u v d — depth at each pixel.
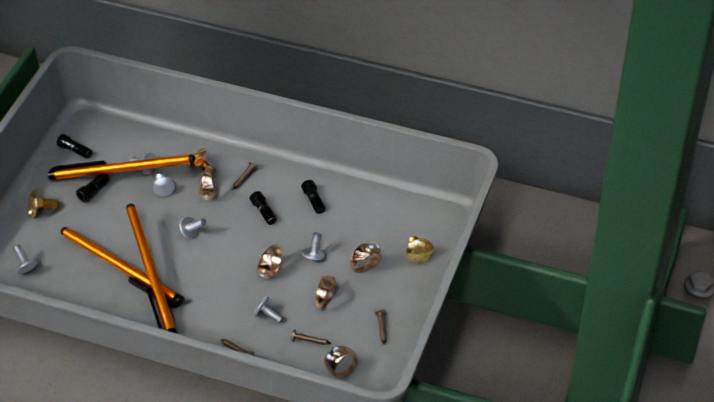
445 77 1.290
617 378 0.945
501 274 1.092
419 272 1.073
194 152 1.151
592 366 0.945
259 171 1.138
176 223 1.105
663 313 1.063
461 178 1.106
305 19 1.297
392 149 1.111
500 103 1.282
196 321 1.047
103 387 1.208
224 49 1.350
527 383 1.206
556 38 1.216
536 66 1.246
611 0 1.170
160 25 1.355
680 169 0.800
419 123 1.333
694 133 0.857
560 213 1.322
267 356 1.027
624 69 0.761
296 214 1.109
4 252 1.089
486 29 1.235
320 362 1.023
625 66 0.759
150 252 1.063
